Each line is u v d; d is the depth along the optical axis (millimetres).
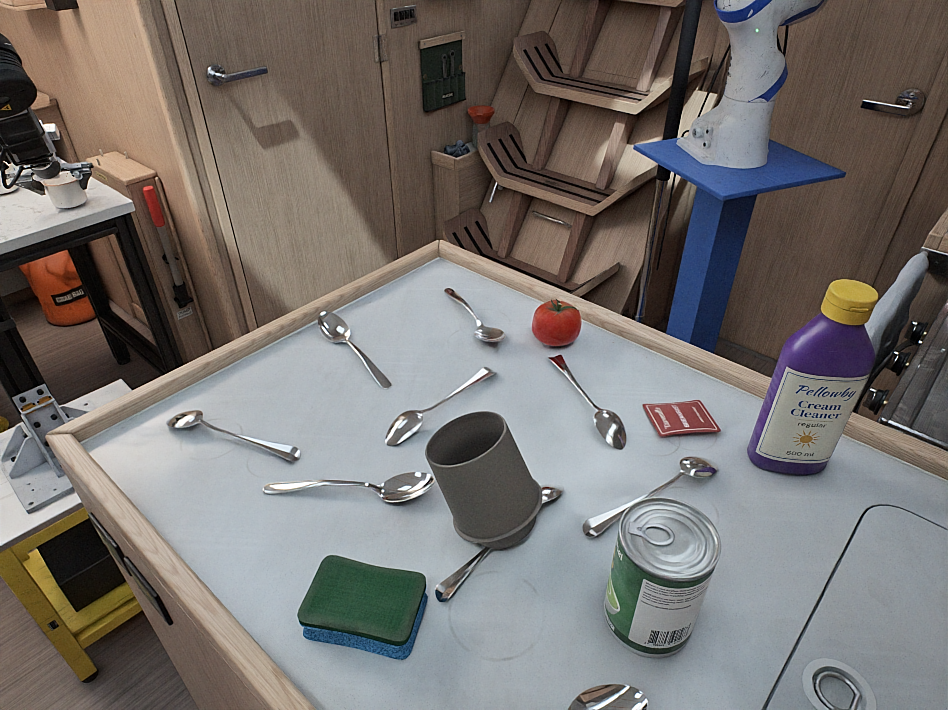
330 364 836
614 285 2090
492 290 981
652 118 2063
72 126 2071
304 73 1784
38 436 1235
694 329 1732
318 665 519
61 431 710
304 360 843
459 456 616
